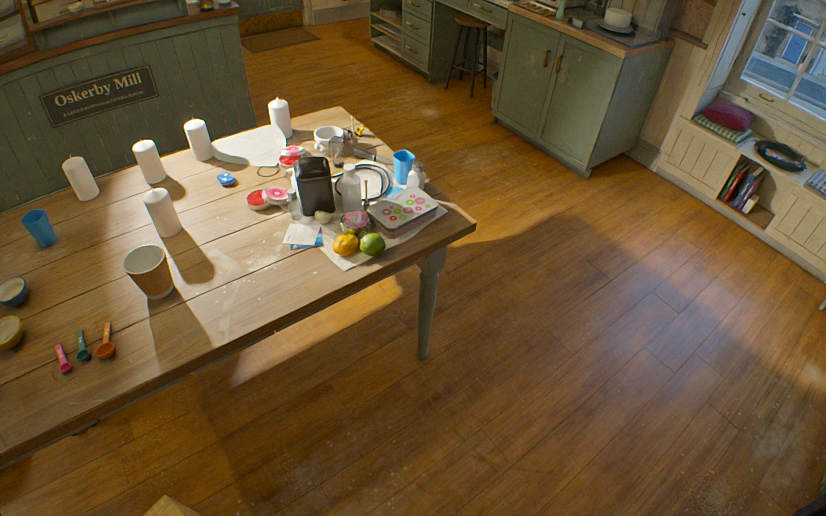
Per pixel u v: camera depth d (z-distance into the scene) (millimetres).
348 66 4108
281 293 1098
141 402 1652
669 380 1899
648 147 3107
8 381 848
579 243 2518
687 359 1985
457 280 2247
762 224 2669
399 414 1716
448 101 3707
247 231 1251
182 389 1712
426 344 1826
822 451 1655
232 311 1047
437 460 1598
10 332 925
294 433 1629
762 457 1644
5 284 992
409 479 1542
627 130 2939
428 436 1661
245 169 1467
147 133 2546
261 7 4492
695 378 1912
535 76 2931
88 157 2393
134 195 1337
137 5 2112
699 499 1525
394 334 1984
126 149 2517
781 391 1874
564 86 2775
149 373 910
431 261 1434
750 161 2776
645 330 2095
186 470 1488
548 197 2818
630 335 2068
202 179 1413
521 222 2618
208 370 1785
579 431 1710
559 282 2286
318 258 1194
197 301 1060
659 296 2262
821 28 2217
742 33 2517
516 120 3235
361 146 1617
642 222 2702
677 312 2190
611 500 1521
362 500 1478
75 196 1314
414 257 1251
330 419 1681
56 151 2253
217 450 1554
